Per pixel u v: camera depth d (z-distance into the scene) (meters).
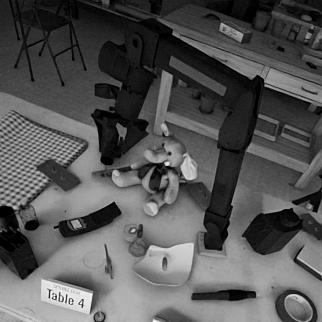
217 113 2.422
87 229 0.768
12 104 1.084
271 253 0.871
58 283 0.605
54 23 2.426
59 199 0.833
